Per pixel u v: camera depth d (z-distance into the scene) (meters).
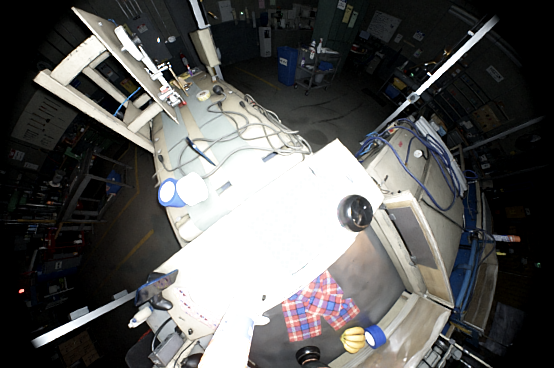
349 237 0.302
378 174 0.419
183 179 0.274
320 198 0.328
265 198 0.328
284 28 1.751
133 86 1.209
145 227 1.163
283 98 1.789
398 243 0.343
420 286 0.275
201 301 0.242
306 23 1.838
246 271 0.277
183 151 0.411
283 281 0.271
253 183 0.385
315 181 0.340
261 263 0.284
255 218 0.311
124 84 1.022
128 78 1.001
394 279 0.388
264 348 0.305
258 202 0.325
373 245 0.444
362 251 0.438
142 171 1.392
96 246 0.950
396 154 0.430
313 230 0.298
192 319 0.219
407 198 0.258
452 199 0.362
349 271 0.416
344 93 1.972
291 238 0.299
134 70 0.140
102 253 0.940
